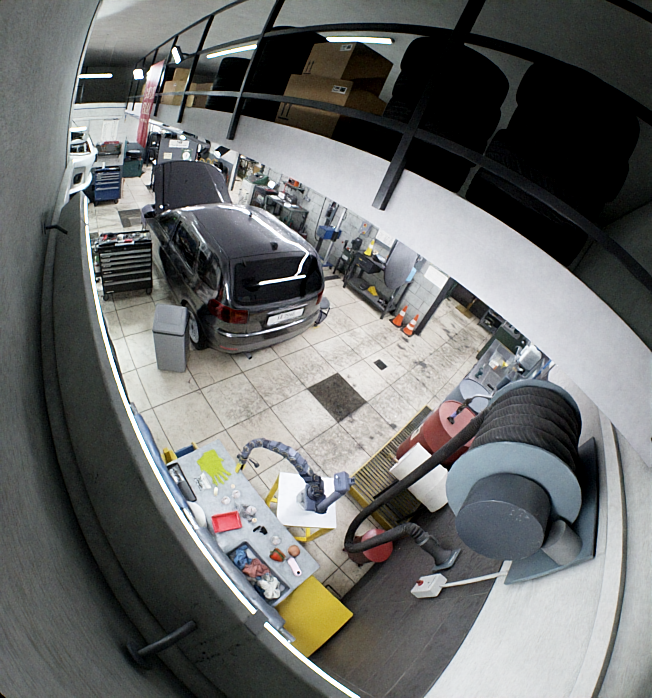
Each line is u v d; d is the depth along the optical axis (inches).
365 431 133.44
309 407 132.59
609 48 19.23
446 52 22.18
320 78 50.95
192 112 69.79
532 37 35.65
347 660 33.21
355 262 219.19
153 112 99.64
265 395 128.30
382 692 19.40
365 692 20.86
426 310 209.81
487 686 11.84
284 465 105.89
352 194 41.24
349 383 154.34
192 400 110.94
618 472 24.82
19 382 7.08
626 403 22.22
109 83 205.28
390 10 54.02
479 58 30.99
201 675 4.83
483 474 33.63
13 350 7.13
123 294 137.23
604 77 30.69
